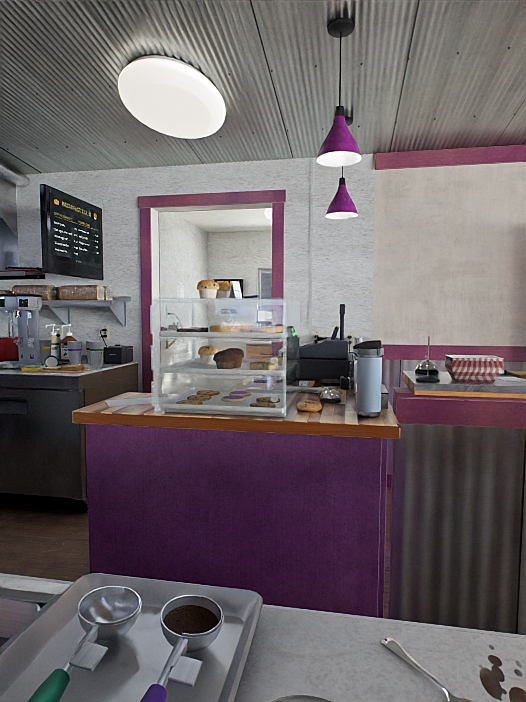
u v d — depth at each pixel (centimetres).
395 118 281.6
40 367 291.3
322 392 182.1
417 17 199.3
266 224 580.7
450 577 160.9
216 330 159.2
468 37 210.9
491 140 305.5
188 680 40.4
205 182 353.0
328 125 291.1
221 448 157.8
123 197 365.9
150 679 45.6
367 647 50.3
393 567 164.2
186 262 557.6
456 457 157.4
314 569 155.1
